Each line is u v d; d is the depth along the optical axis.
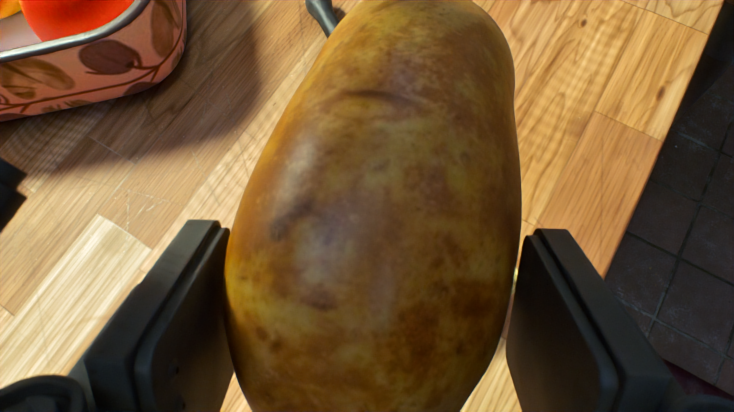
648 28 0.327
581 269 0.079
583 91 0.312
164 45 0.301
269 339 0.075
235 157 0.309
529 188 0.290
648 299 1.127
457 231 0.078
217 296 0.088
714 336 1.088
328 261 0.073
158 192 0.303
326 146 0.078
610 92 0.311
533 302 0.087
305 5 0.339
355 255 0.073
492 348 0.089
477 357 0.085
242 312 0.077
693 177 1.229
